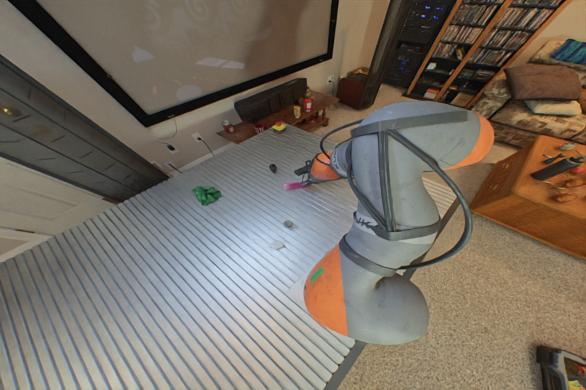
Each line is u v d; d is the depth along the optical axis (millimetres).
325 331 623
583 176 1311
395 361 1049
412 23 2522
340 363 573
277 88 1870
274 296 696
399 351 1075
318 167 636
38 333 636
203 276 741
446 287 1276
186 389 545
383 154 245
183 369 572
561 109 1773
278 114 2067
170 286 720
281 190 1008
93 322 653
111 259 800
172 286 720
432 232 283
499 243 1461
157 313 665
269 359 582
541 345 1072
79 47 971
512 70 1795
